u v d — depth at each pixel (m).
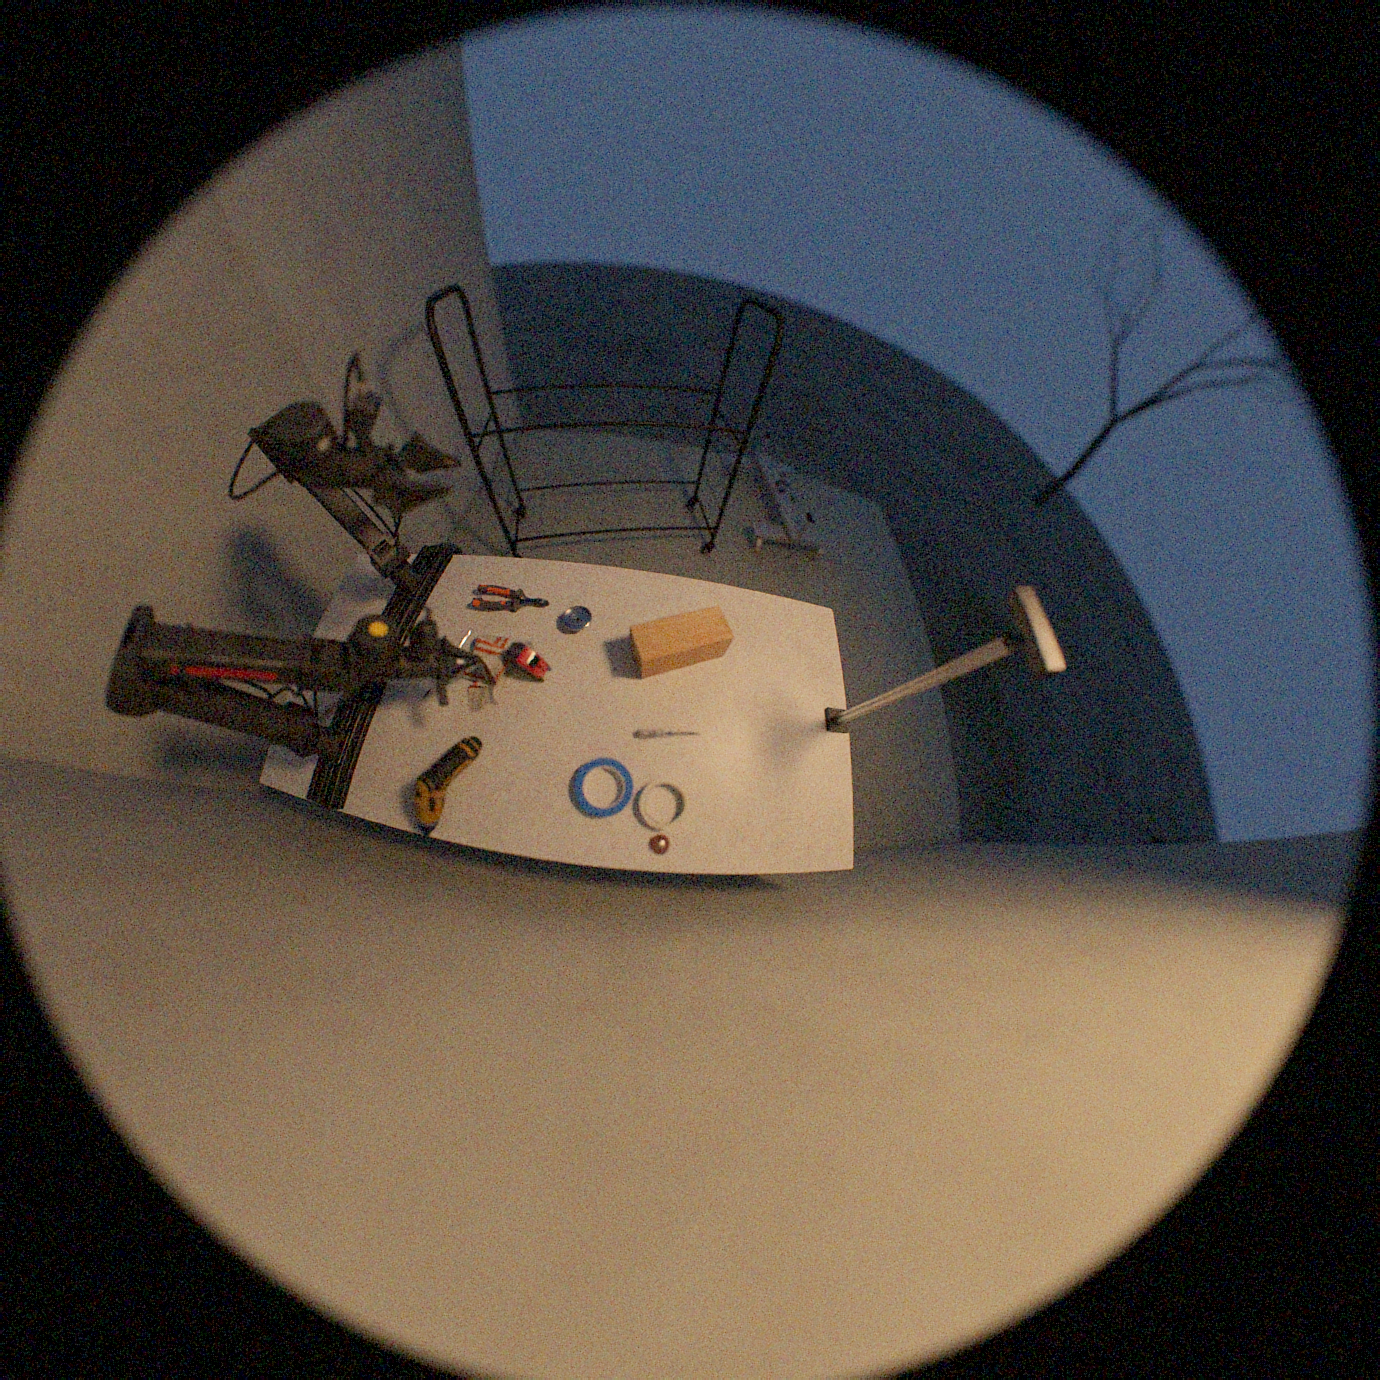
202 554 0.366
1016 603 0.269
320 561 0.798
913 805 1.484
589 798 0.551
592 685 0.623
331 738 0.422
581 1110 0.125
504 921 0.411
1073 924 0.278
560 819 0.530
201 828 0.259
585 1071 0.162
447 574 0.655
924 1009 0.215
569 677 0.620
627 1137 0.108
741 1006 0.267
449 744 0.536
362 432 0.209
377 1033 0.132
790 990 0.294
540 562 0.704
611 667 0.642
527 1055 0.166
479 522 1.656
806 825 0.595
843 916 0.536
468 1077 0.128
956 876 0.734
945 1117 0.091
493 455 1.793
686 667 0.668
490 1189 0.057
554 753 0.567
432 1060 0.131
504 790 0.529
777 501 1.835
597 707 0.608
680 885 0.777
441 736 0.538
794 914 0.567
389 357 0.714
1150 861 0.384
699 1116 0.128
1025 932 0.312
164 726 0.319
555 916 0.474
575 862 0.510
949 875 0.758
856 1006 0.246
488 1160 0.074
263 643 0.224
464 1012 0.195
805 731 0.664
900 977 0.288
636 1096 0.144
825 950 0.395
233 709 0.227
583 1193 0.068
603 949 0.383
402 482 0.259
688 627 0.598
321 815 0.665
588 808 0.526
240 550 0.480
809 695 0.696
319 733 0.399
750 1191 0.072
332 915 0.257
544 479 1.861
